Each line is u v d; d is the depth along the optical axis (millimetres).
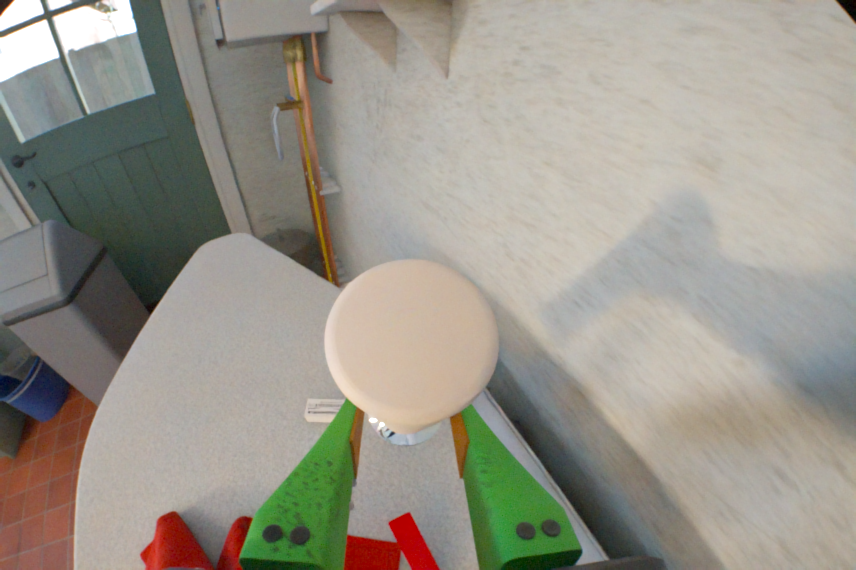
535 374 445
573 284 325
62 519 856
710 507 239
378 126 600
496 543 66
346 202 1044
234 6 480
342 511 78
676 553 288
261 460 250
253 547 57
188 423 266
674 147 177
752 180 141
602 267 282
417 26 290
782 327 155
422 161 504
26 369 1015
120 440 247
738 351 189
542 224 331
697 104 149
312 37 627
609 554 404
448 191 472
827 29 65
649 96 174
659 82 162
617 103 198
